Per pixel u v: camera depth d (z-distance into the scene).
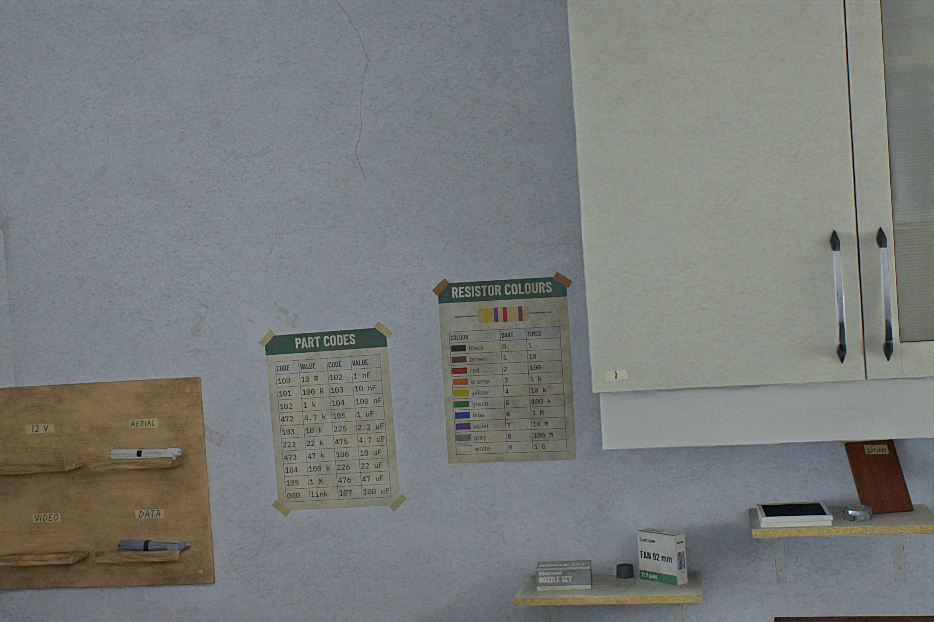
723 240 2.510
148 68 3.072
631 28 2.528
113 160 3.098
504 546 2.951
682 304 2.529
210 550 3.073
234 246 3.048
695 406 2.562
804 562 2.826
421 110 2.951
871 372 2.467
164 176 3.075
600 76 2.543
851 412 2.505
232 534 3.076
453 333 2.953
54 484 3.143
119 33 3.083
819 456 2.811
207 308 3.067
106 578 3.126
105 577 3.127
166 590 3.113
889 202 2.449
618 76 2.537
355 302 2.997
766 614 2.846
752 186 2.496
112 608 3.141
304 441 3.032
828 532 2.595
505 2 2.905
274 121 3.018
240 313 3.052
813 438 2.521
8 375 3.171
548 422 2.919
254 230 3.037
